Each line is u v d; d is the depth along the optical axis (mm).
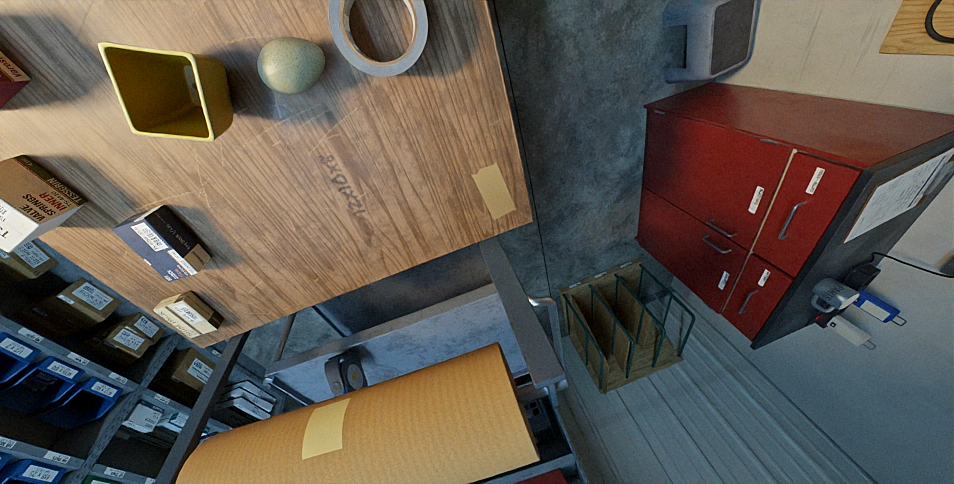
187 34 285
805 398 1405
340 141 394
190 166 367
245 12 287
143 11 264
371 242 504
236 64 313
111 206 371
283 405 1978
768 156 849
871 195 649
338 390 637
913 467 985
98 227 384
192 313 482
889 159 612
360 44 330
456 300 709
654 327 2099
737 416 1552
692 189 1223
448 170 454
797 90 1009
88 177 343
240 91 331
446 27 337
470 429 307
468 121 414
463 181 470
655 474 1492
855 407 1159
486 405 314
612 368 1980
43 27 249
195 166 369
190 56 237
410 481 308
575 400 1948
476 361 361
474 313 748
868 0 734
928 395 890
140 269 439
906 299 887
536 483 1329
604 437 1718
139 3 260
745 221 1016
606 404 1861
